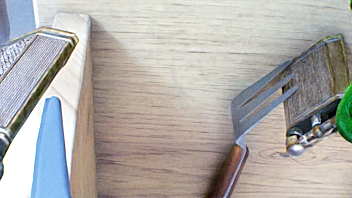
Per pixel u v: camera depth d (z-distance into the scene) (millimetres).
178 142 372
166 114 347
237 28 287
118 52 302
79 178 272
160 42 296
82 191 293
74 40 131
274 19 281
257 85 317
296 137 281
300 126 286
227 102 337
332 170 400
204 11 277
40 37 128
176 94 331
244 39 293
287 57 304
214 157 387
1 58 127
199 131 361
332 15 277
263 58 305
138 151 382
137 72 316
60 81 255
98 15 280
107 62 309
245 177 408
